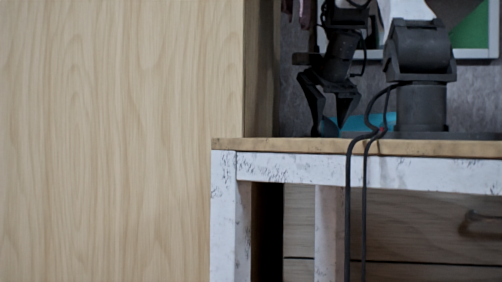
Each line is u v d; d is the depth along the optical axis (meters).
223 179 0.823
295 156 0.765
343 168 0.730
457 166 0.657
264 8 1.292
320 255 1.059
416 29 0.849
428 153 0.672
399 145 0.690
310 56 1.418
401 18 0.858
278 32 1.559
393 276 1.133
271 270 1.469
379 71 1.585
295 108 1.618
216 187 0.830
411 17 0.866
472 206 1.112
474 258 1.112
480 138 0.763
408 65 0.835
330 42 1.320
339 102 1.399
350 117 1.500
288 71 1.620
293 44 1.618
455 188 0.658
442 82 0.846
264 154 0.790
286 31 1.621
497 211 1.105
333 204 1.046
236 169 0.815
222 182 0.824
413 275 1.128
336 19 1.277
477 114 1.548
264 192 1.326
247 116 1.086
